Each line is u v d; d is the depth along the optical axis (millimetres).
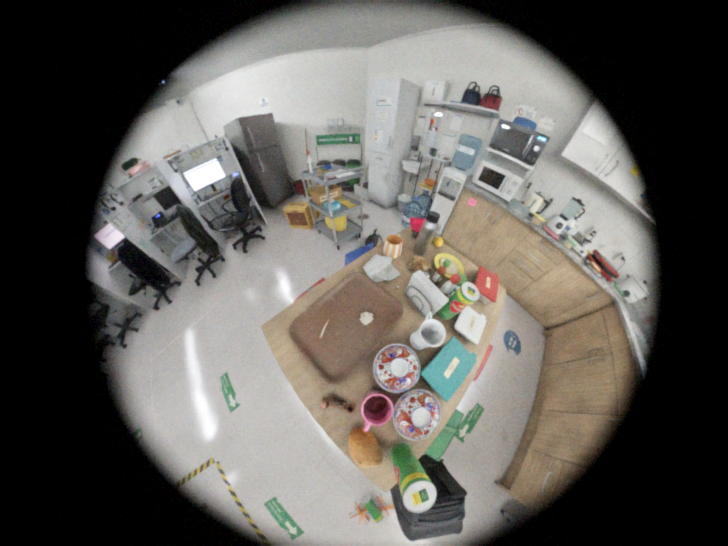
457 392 361
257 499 330
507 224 1054
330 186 1552
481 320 465
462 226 1451
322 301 524
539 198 817
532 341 1105
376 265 601
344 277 604
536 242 909
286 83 1151
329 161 2298
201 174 1112
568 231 863
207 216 1441
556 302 940
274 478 455
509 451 551
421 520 202
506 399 811
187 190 1027
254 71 866
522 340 1121
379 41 731
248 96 1145
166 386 584
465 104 809
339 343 446
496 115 753
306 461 571
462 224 1437
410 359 376
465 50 496
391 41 705
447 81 823
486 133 979
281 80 1094
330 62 1007
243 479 392
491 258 1372
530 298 1178
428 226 557
